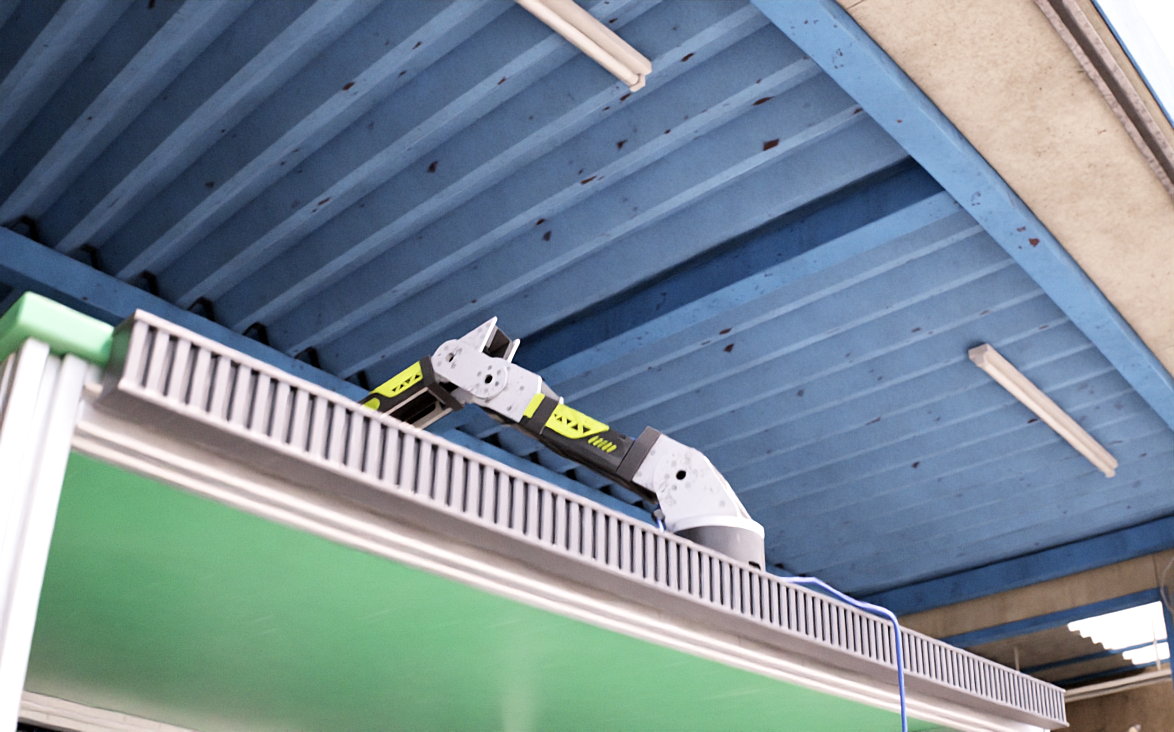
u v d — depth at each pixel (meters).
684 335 3.638
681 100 2.684
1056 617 5.235
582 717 1.328
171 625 1.031
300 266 3.331
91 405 0.568
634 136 2.782
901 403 3.988
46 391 0.559
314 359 3.883
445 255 3.224
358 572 0.866
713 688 1.184
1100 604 5.099
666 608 0.831
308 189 2.992
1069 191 2.682
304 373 3.771
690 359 3.846
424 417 1.333
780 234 3.039
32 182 2.913
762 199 2.998
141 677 1.241
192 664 1.167
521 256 3.285
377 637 1.033
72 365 0.566
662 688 1.186
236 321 3.568
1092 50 2.172
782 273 3.044
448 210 3.173
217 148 2.910
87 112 2.666
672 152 2.924
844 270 3.274
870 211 2.845
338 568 0.859
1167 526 4.904
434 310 3.529
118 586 0.929
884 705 1.095
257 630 1.030
